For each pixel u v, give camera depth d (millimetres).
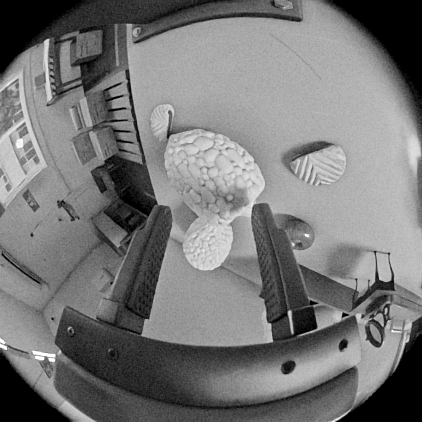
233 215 126
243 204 122
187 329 285
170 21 64
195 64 111
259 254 84
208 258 224
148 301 65
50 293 1601
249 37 67
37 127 844
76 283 1957
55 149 1263
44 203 1364
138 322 56
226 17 54
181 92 144
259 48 73
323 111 84
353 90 52
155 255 80
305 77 73
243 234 258
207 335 275
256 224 91
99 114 1139
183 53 104
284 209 178
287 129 117
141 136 233
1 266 546
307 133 107
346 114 71
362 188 98
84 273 2118
